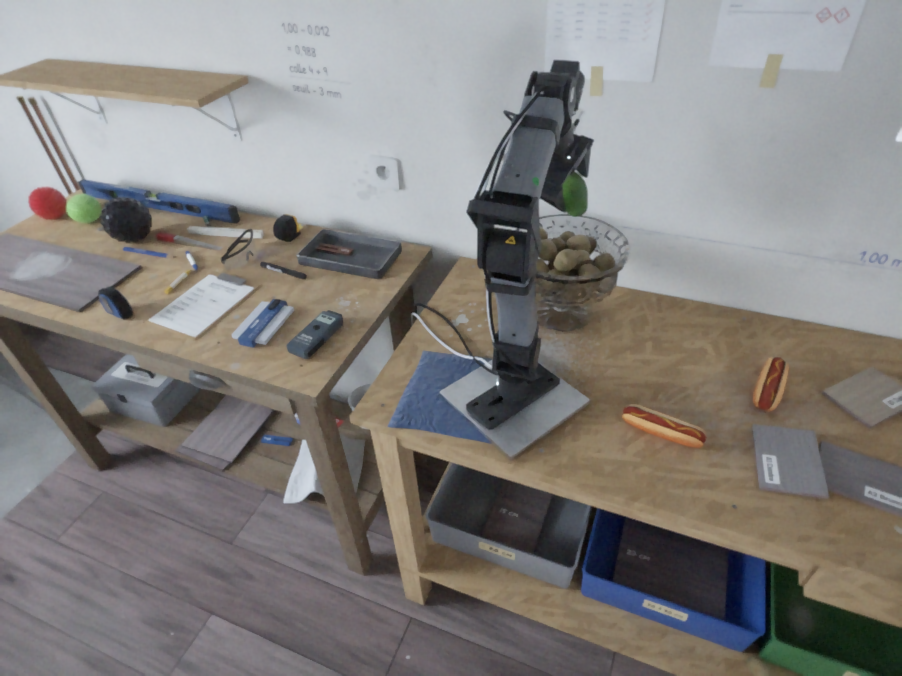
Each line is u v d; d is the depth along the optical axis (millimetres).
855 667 1220
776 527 916
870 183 1064
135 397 1887
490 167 784
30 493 2043
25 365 1752
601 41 1084
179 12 1397
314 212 1643
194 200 1694
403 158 1415
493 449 1055
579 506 1676
